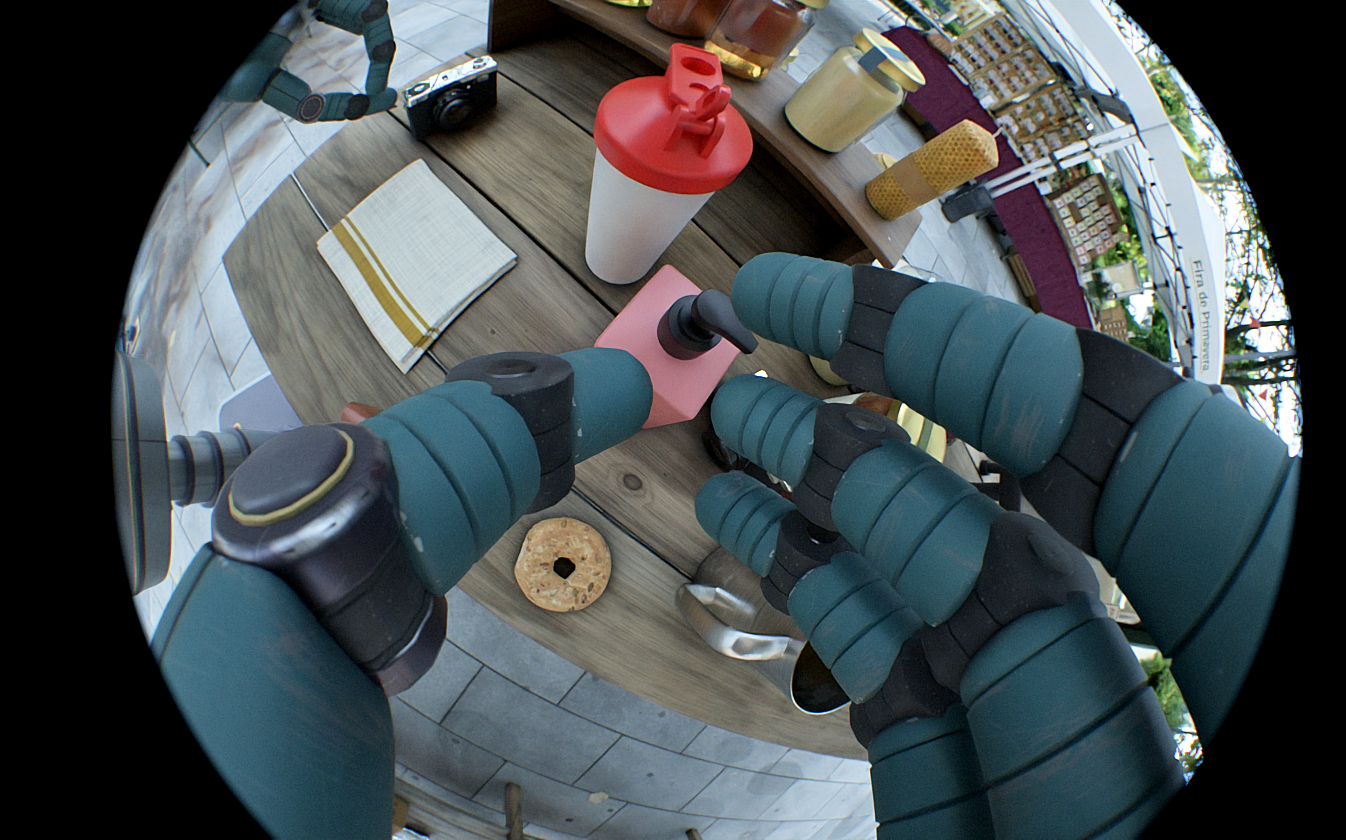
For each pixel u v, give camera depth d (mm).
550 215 311
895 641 69
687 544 357
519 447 64
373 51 90
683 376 223
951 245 2088
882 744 53
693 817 1153
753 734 379
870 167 292
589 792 988
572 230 320
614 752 1055
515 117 288
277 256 173
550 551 280
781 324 86
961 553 52
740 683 374
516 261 299
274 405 484
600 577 298
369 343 240
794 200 434
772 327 89
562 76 307
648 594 339
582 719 1026
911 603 61
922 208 1971
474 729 858
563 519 297
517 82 284
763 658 209
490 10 182
